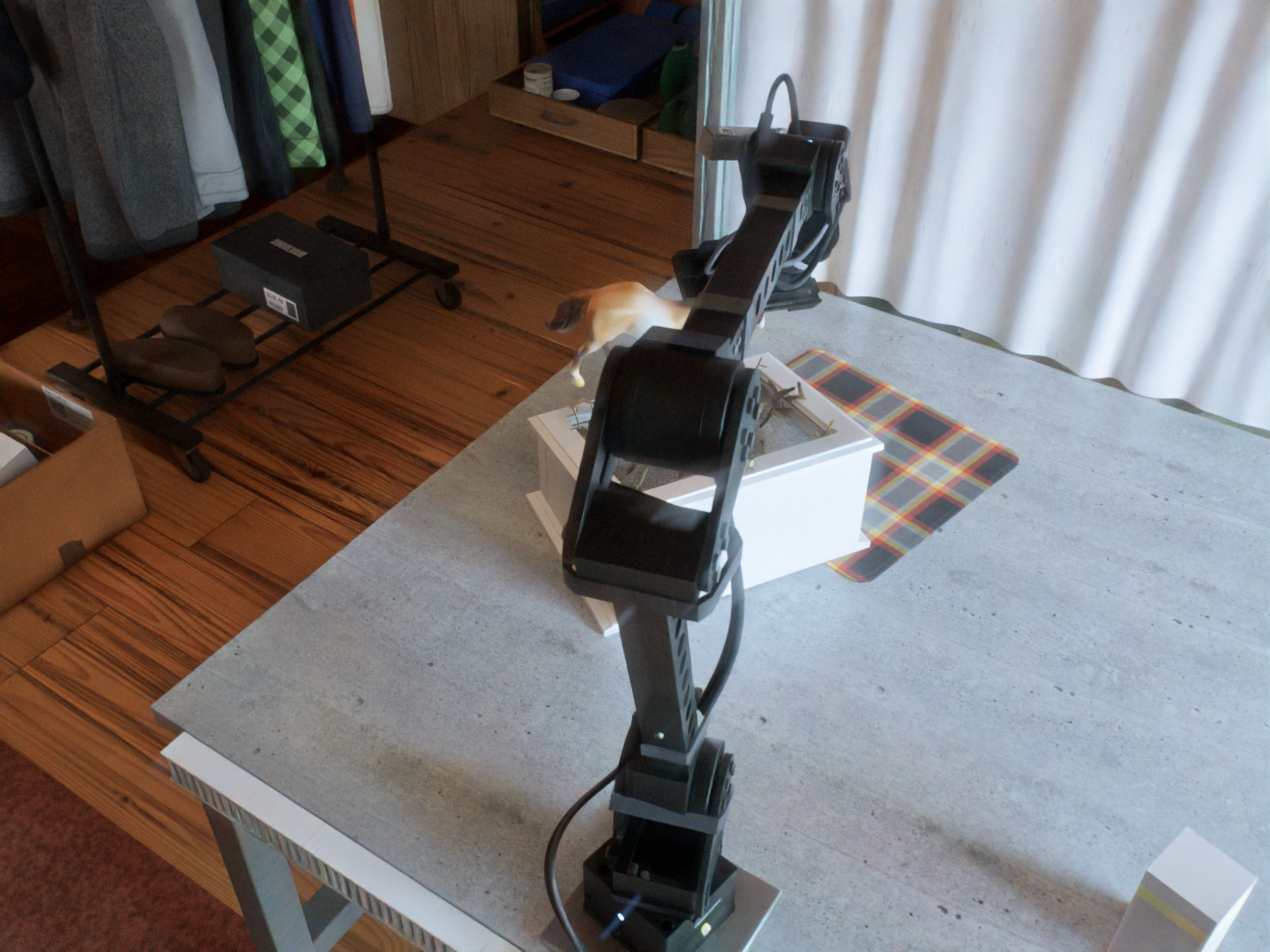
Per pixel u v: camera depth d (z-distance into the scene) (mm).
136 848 1909
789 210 907
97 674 2180
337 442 2682
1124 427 1592
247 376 2865
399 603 1344
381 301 2902
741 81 1727
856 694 1252
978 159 1608
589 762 1185
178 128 2107
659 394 672
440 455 2651
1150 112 1452
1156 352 1601
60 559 2352
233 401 2791
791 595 1357
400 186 3588
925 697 1250
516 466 1523
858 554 1403
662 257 3294
